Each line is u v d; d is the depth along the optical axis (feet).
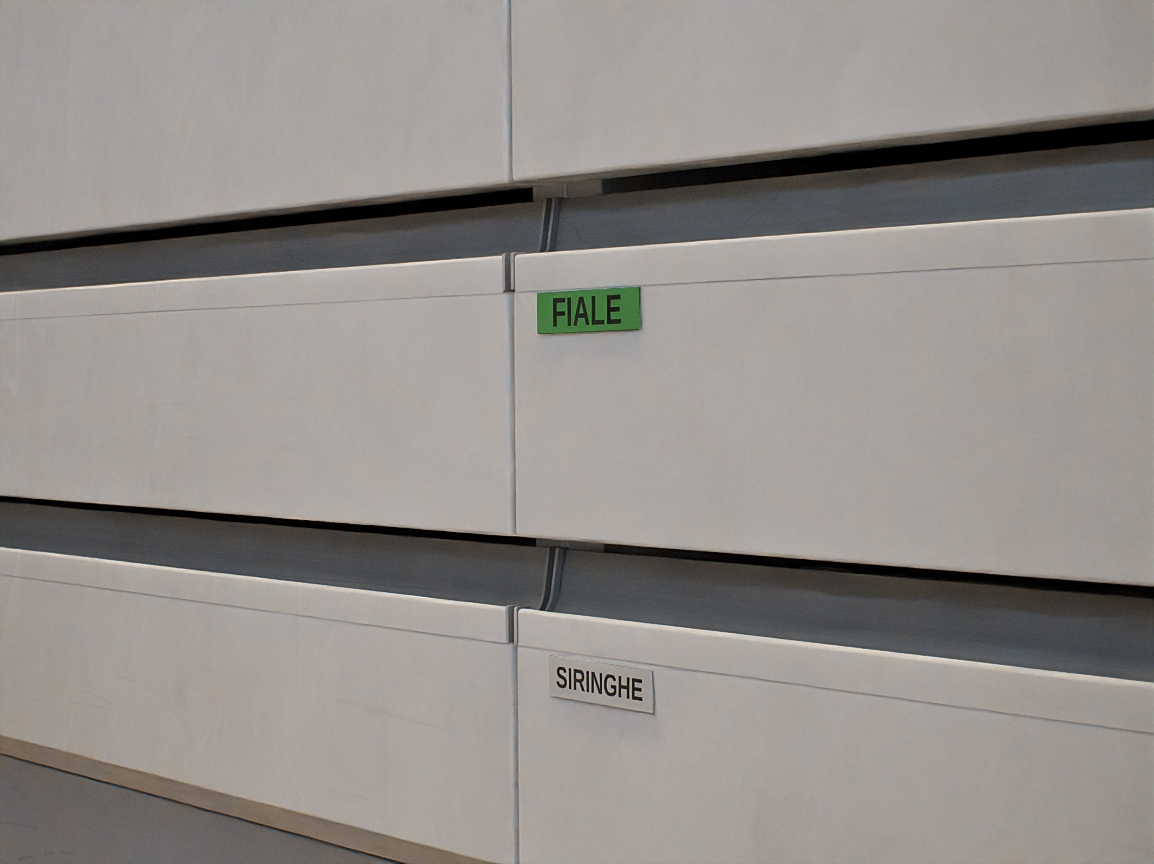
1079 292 1.991
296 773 2.971
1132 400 1.951
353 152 2.842
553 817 2.565
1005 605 2.137
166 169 3.197
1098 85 1.971
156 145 3.217
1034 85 2.025
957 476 2.102
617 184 2.610
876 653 2.185
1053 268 2.012
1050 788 2.026
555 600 2.633
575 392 2.521
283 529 3.097
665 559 2.505
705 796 2.372
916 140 2.174
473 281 2.659
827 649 2.233
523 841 2.607
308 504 2.936
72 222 3.414
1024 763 2.048
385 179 2.791
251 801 3.201
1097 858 1.988
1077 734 2.002
